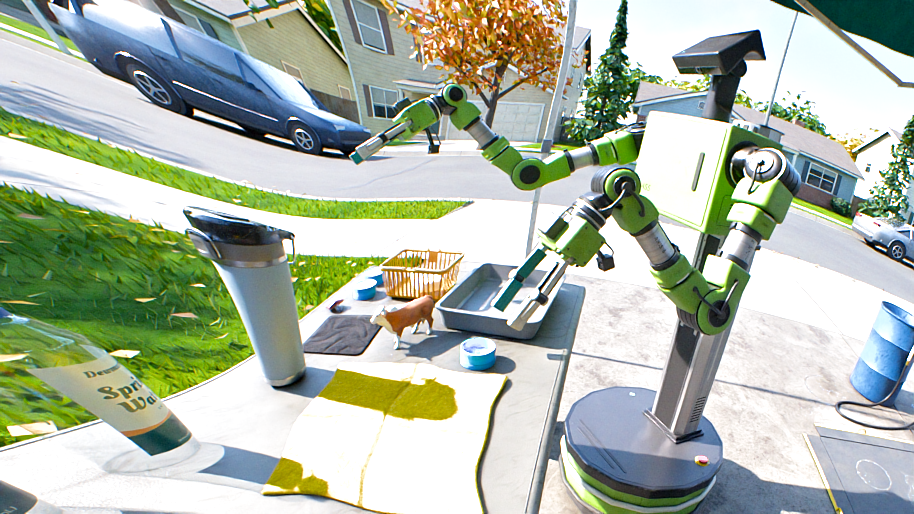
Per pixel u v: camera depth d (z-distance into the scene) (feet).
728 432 6.658
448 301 2.620
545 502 4.851
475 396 2.074
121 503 1.144
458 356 2.341
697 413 4.729
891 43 4.542
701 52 2.336
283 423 1.589
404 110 2.293
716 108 2.723
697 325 2.747
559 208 2.172
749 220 2.573
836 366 9.727
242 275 1.389
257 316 1.501
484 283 3.183
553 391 2.267
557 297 3.223
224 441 1.412
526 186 3.267
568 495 5.012
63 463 1.226
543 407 2.145
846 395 8.645
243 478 1.303
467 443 1.811
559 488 5.065
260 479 1.323
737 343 9.328
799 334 10.747
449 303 2.641
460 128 2.779
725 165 2.663
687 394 4.515
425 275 2.826
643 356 7.952
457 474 1.663
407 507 1.467
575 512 4.837
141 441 1.188
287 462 1.414
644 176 3.260
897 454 7.274
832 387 8.769
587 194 2.142
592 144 3.298
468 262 10.178
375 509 1.410
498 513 1.584
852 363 10.173
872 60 4.500
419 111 2.361
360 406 1.814
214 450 1.366
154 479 1.223
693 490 4.370
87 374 1.068
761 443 6.617
